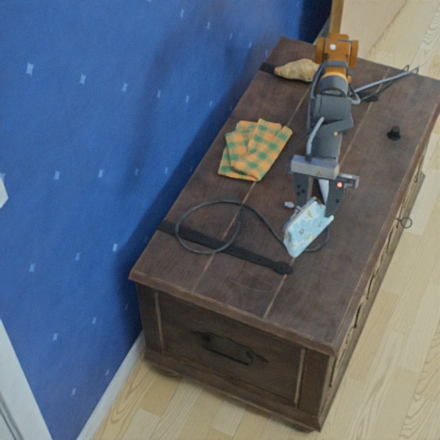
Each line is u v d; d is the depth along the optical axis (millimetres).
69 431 2071
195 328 2031
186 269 1935
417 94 2287
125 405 2270
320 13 3037
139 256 2119
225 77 2278
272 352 1955
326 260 1946
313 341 1816
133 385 2307
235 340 1989
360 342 2381
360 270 1927
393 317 2431
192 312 1976
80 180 1657
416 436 2203
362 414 2244
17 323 1610
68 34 1426
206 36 2040
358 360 2345
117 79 1661
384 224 2010
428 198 2707
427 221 2649
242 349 2003
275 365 1997
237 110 2258
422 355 2352
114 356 2196
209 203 2054
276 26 2570
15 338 1624
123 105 1728
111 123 1703
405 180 2097
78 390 2034
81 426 2140
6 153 1368
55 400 1919
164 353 2209
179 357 2187
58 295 1742
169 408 2262
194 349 2121
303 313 1857
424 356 2350
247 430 2220
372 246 1969
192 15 1912
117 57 1628
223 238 1990
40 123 1438
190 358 2171
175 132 2062
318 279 1913
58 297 1746
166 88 1913
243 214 2035
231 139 2172
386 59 3129
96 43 1529
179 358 2192
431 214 2666
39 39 1346
